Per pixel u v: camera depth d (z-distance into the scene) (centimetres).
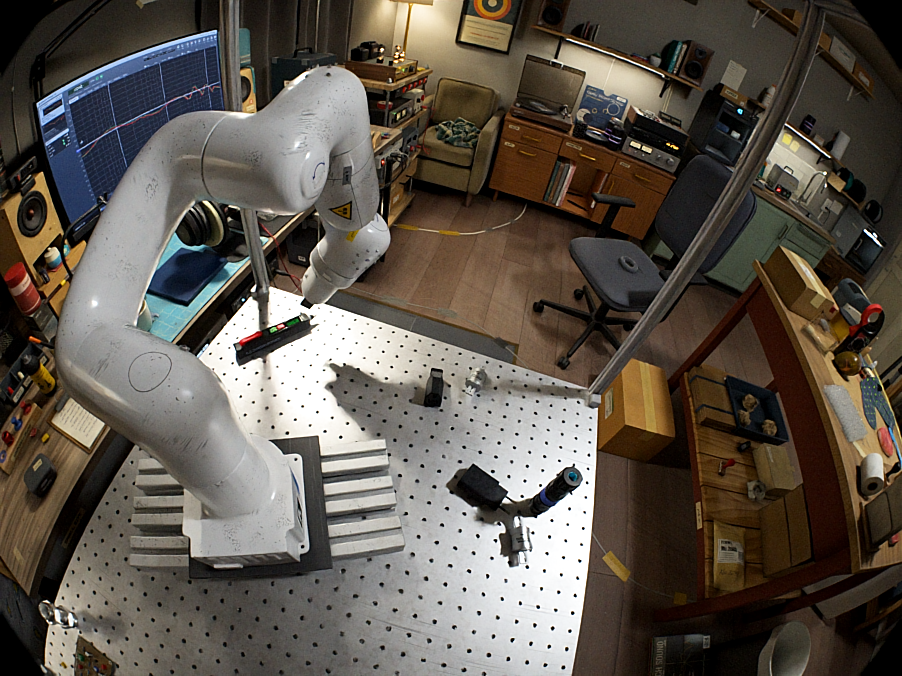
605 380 63.2
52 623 20.2
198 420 21.3
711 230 39.6
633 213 245.0
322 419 55.7
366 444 50.3
